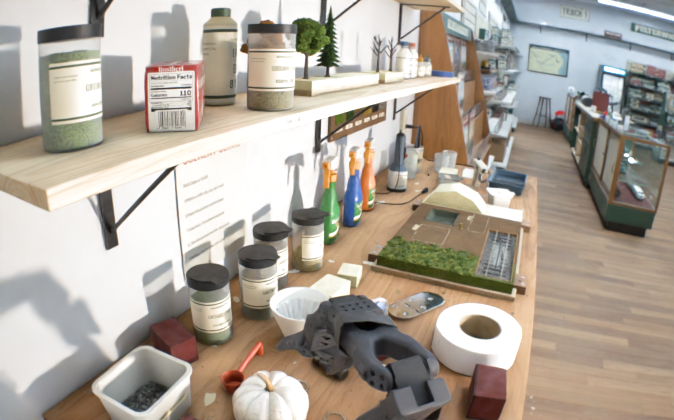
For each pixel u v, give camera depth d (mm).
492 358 674
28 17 414
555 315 2423
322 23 1122
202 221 842
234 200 931
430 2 1554
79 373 590
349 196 1248
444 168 1790
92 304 611
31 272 496
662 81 7956
